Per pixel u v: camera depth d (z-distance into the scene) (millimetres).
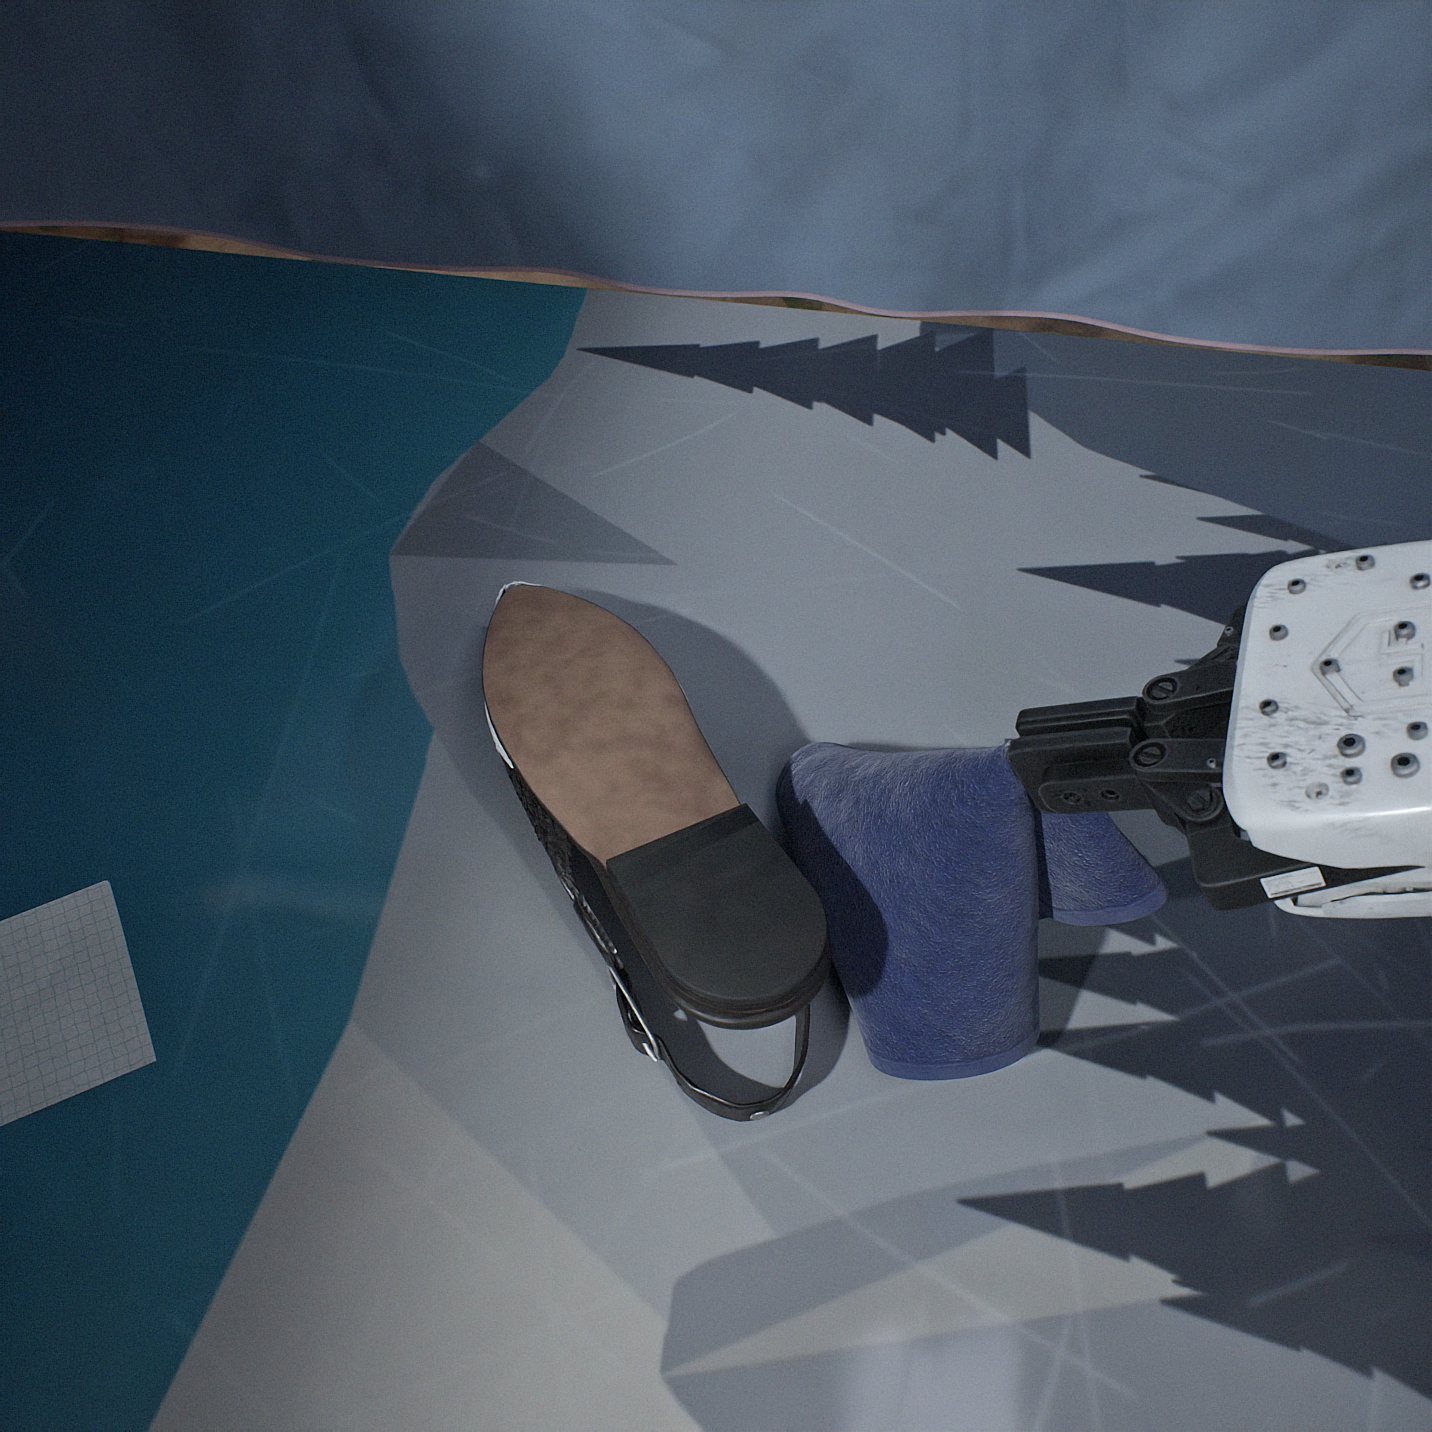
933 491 664
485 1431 400
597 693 499
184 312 729
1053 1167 456
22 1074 461
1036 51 626
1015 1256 437
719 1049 478
